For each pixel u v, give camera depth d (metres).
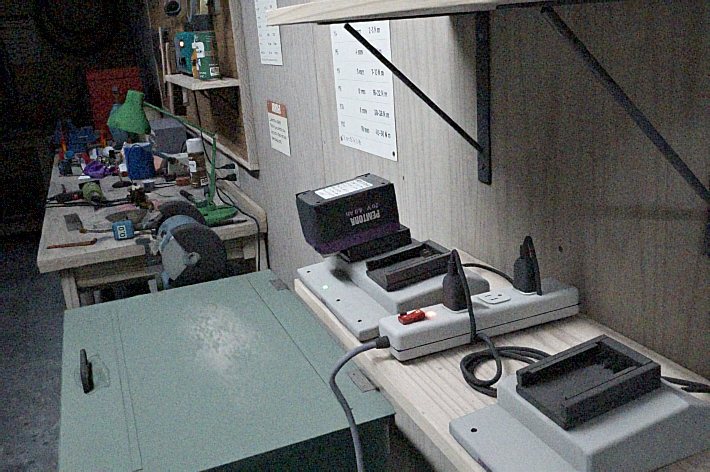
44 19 5.485
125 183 2.869
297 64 1.589
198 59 2.090
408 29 1.036
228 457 1.002
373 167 1.267
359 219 0.838
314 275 0.894
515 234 0.864
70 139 3.874
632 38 0.625
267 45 1.795
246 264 2.674
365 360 0.710
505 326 0.710
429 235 1.097
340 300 0.806
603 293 0.727
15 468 2.487
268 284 1.676
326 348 1.320
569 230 0.761
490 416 0.548
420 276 0.766
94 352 1.376
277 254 2.137
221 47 2.254
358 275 0.831
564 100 0.730
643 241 0.658
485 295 0.737
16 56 5.474
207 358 1.314
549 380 0.530
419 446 1.303
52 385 3.080
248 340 1.379
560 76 0.729
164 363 1.307
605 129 0.679
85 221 2.350
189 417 1.115
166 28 3.405
